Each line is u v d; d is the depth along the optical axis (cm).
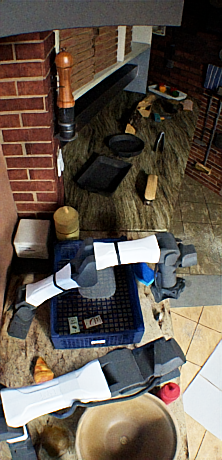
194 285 214.5
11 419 38.4
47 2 20.3
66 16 22.0
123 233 130.3
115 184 155.2
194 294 208.7
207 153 276.7
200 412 147.6
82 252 80.3
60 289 85.7
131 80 234.1
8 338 93.4
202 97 253.0
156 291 90.2
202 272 223.3
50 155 103.0
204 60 229.7
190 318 194.9
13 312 100.7
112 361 45.0
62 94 89.5
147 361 47.8
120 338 90.0
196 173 306.4
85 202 144.5
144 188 153.9
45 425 73.7
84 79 129.2
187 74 251.7
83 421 65.8
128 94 255.3
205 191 297.5
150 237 79.9
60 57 80.0
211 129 263.2
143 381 43.6
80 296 106.9
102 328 97.3
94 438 68.7
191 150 296.4
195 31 220.0
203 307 201.4
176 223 261.9
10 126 93.1
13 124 92.6
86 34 114.8
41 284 87.2
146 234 130.3
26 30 21.2
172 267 84.1
